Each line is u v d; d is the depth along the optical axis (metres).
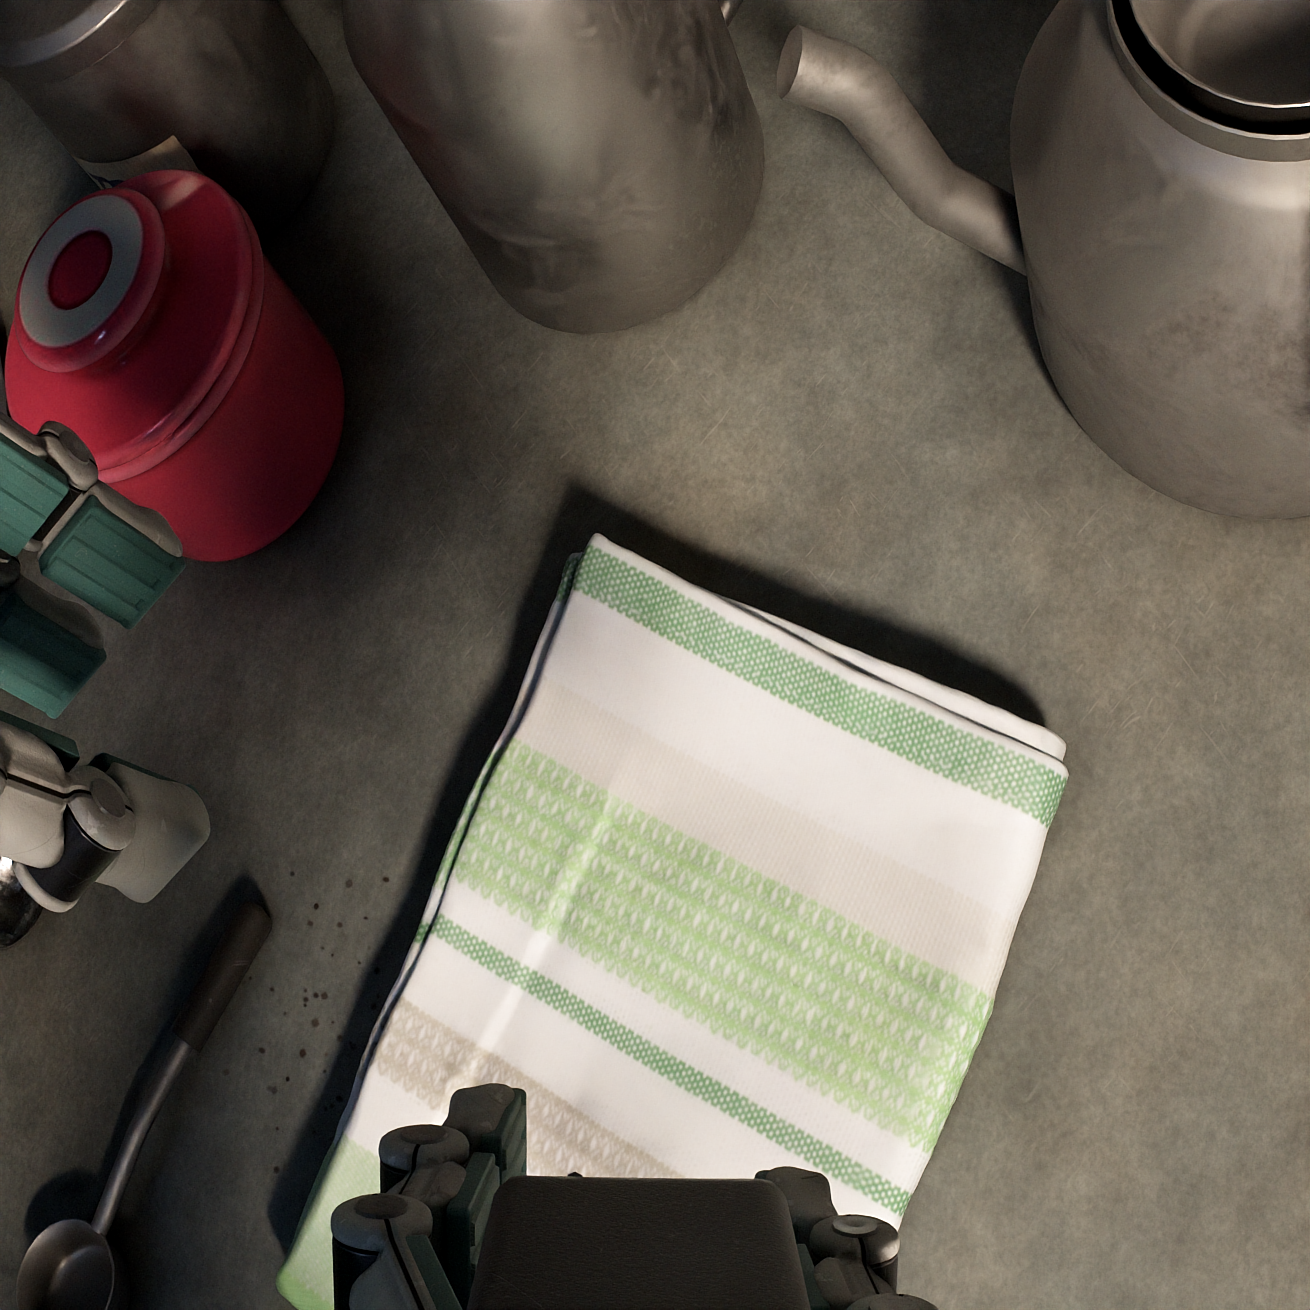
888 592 0.483
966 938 0.428
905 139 0.417
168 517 0.524
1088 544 0.468
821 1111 0.424
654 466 0.523
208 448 0.501
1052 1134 0.418
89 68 0.512
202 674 0.555
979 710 0.434
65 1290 0.489
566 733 0.478
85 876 0.262
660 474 0.521
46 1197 0.509
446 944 0.471
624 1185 0.161
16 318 0.485
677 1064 0.442
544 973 0.465
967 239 0.451
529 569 0.525
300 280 0.598
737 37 0.570
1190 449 0.423
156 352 0.484
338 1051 0.493
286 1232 0.479
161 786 0.282
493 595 0.527
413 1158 0.241
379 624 0.537
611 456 0.529
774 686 0.460
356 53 0.460
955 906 0.431
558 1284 0.137
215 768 0.540
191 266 0.492
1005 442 0.486
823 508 0.499
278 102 0.577
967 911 0.429
